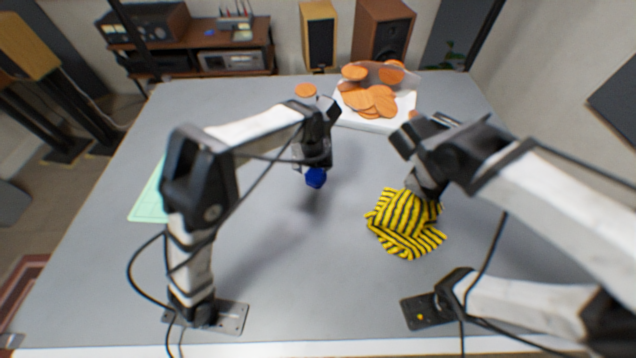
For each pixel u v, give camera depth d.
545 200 0.246
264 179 0.800
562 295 0.300
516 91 1.479
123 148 0.900
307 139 0.474
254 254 0.654
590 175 1.089
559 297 0.300
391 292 0.590
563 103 1.200
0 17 1.230
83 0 1.746
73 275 0.633
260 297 0.591
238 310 0.566
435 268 0.621
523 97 1.430
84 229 0.710
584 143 1.110
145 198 0.765
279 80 1.135
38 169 1.830
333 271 0.623
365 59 1.247
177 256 0.390
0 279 1.360
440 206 0.631
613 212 0.224
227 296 0.594
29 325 0.568
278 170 0.821
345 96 0.945
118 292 0.606
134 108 2.236
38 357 0.534
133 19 1.450
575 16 1.133
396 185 0.773
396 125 0.876
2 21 1.222
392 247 0.647
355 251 0.652
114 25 1.437
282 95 1.066
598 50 1.045
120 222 0.720
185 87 1.120
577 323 0.267
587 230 0.226
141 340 0.545
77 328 0.562
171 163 0.325
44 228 1.539
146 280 0.621
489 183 0.282
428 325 0.540
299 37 1.980
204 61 1.625
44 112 2.025
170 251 0.664
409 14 1.083
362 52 1.266
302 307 0.576
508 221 0.692
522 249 0.644
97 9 1.793
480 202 0.730
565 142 1.195
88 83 2.178
